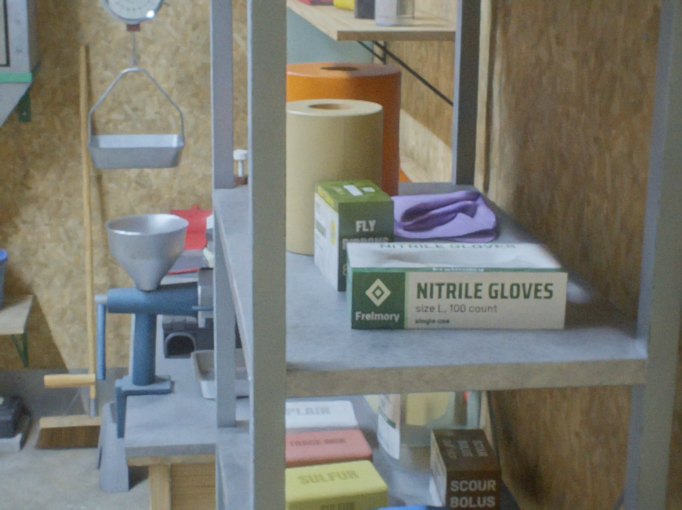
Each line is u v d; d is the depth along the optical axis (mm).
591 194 1633
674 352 1315
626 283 1517
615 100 1539
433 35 2182
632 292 1498
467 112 2123
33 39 4197
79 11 4396
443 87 2471
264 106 1192
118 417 2563
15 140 4477
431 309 1390
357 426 2097
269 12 1171
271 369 1259
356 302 1385
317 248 1628
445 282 1383
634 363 1313
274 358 1257
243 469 2037
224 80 2054
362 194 1547
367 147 1666
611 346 1347
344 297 1509
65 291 4639
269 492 1292
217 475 2226
